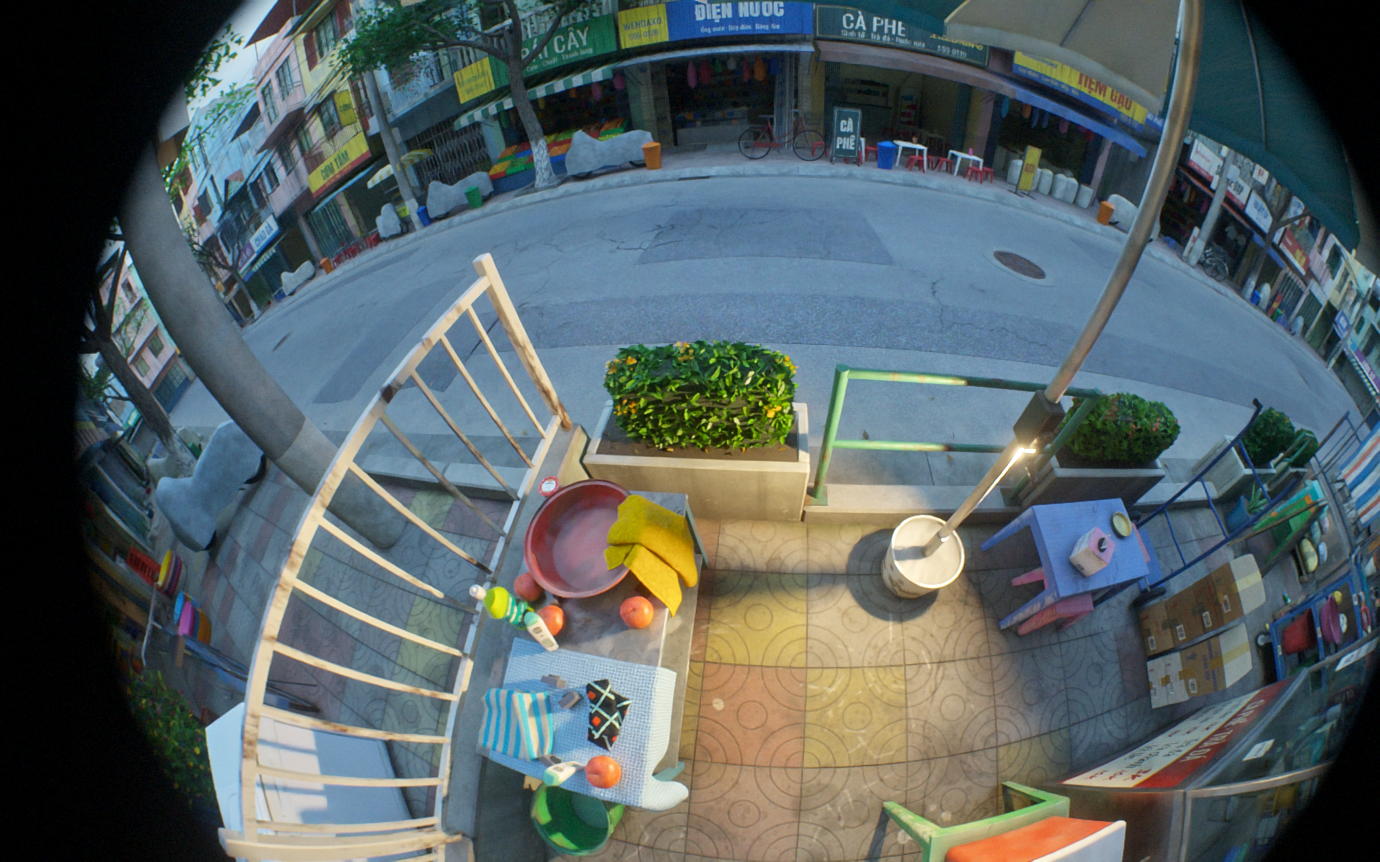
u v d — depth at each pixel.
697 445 1.425
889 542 1.619
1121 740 0.840
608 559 0.949
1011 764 0.941
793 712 1.204
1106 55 0.424
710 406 1.253
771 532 1.685
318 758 0.508
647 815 0.949
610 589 0.970
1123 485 1.321
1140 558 1.007
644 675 0.824
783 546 1.640
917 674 1.249
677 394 1.218
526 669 0.816
